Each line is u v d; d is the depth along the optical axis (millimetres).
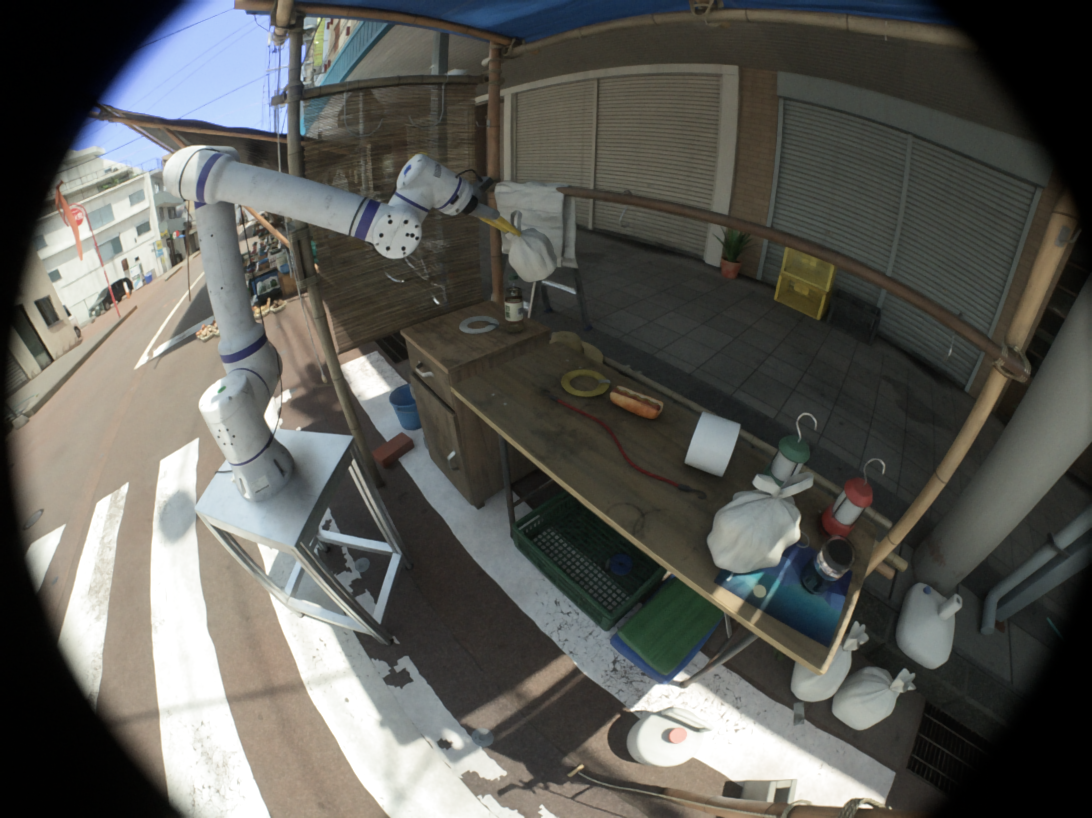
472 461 1422
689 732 714
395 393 2003
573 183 5032
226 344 678
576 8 643
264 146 2748
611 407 1061
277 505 725
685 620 1121
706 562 666
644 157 4005
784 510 567
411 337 1310
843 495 642
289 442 905
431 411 1424
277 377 860
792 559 650
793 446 715
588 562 1399
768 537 563
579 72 3758
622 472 864
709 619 1119
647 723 766
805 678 825
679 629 1096
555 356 1283
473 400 1074
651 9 590
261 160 3355
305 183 511
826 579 534
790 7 359
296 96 634
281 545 653
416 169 662
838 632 494
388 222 601
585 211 5132
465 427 1315
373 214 602
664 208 843
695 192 3773
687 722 745
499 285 1635
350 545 1264
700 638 1065
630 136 3967
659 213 4276
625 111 3803
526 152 5378
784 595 585
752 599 589
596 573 1358
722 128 3007
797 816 191
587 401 1081
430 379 1320
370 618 951
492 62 1007
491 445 1456
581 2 603
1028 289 250
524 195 1161
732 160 3147
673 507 780
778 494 570
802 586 595
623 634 1099
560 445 933
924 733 506
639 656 1058
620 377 1187
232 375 675
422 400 1463
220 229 531
